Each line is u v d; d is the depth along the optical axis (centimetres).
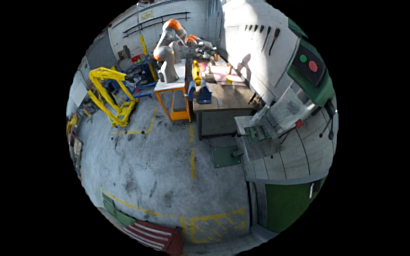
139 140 139.5
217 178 109.7
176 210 79.7
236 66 111.5
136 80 287.1
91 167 77.2
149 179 102.8
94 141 121.1
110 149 120.2
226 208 82.5
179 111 152.7
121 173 98.6
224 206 84.7
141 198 81.9
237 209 79.8
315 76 5.2
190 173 113.5
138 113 178.2
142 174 105.6
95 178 66.8
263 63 57.1
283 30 17.6
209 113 82.4
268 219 41.8
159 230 40.2
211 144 140.5
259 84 72.6
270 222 34.4
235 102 72.9
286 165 42.9
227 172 114.4
